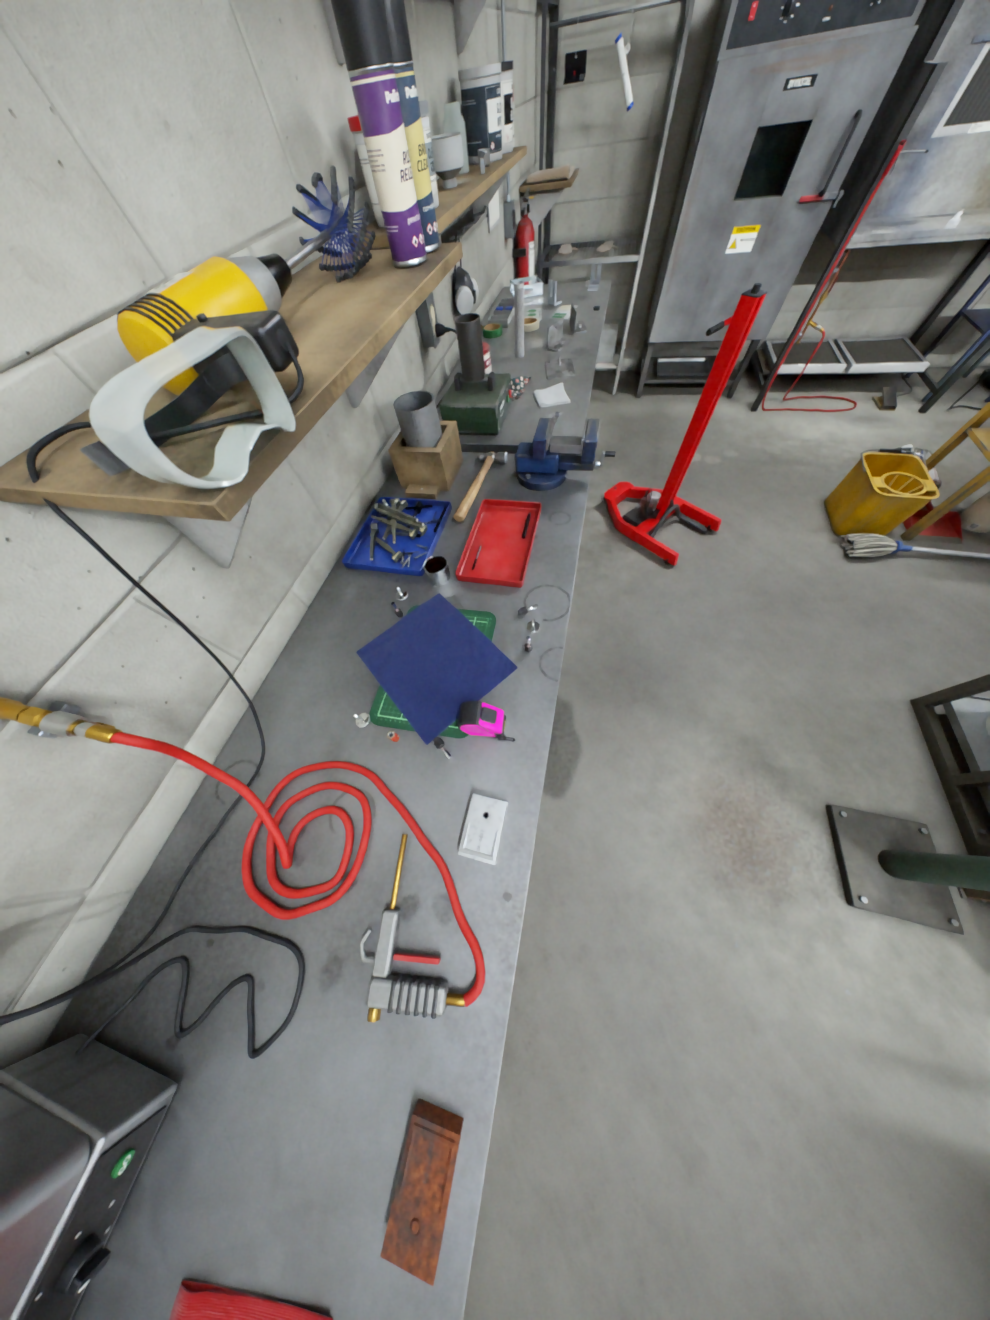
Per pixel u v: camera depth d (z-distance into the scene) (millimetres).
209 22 440
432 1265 313
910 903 1067
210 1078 405
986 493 1820
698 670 1555
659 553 1874
